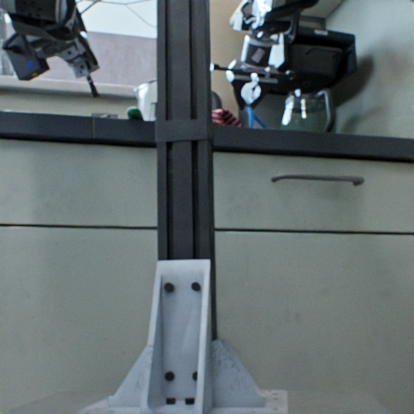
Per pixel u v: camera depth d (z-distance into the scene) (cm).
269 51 122.9
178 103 73.9
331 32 143.6
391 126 139.3
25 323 94.3
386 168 116.1
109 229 100.2
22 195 97.3
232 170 107.6
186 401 64.4
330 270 109.5
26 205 97.2
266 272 106.2
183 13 75.7
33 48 87.1
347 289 109.8
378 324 110.3
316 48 138.4
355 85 155.0
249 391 67.3
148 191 102.9
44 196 98.2
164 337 68.8
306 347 105.9
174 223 71.6
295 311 106.4
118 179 101.9
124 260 99.9
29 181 98.0
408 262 114.0
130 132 101.7
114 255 99.6
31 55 88.3
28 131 97.2
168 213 72.8
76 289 97.1
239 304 103.9
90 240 99.0
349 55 146.4
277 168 110.0
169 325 68.9
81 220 99.1
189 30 75.3
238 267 105.0
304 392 87.0
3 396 91.7
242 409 65.8
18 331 93.8
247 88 159.1
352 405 74.1
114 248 99.8
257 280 105.5
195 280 69.3
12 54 98.6
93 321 97.0
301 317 106.6
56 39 81.7
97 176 101.0
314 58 142.8
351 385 107.0
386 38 142.3
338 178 108.8
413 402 109.6
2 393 91.8
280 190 109.5
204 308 66.2
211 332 69.1
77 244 98.3
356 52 155.0
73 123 99.4
